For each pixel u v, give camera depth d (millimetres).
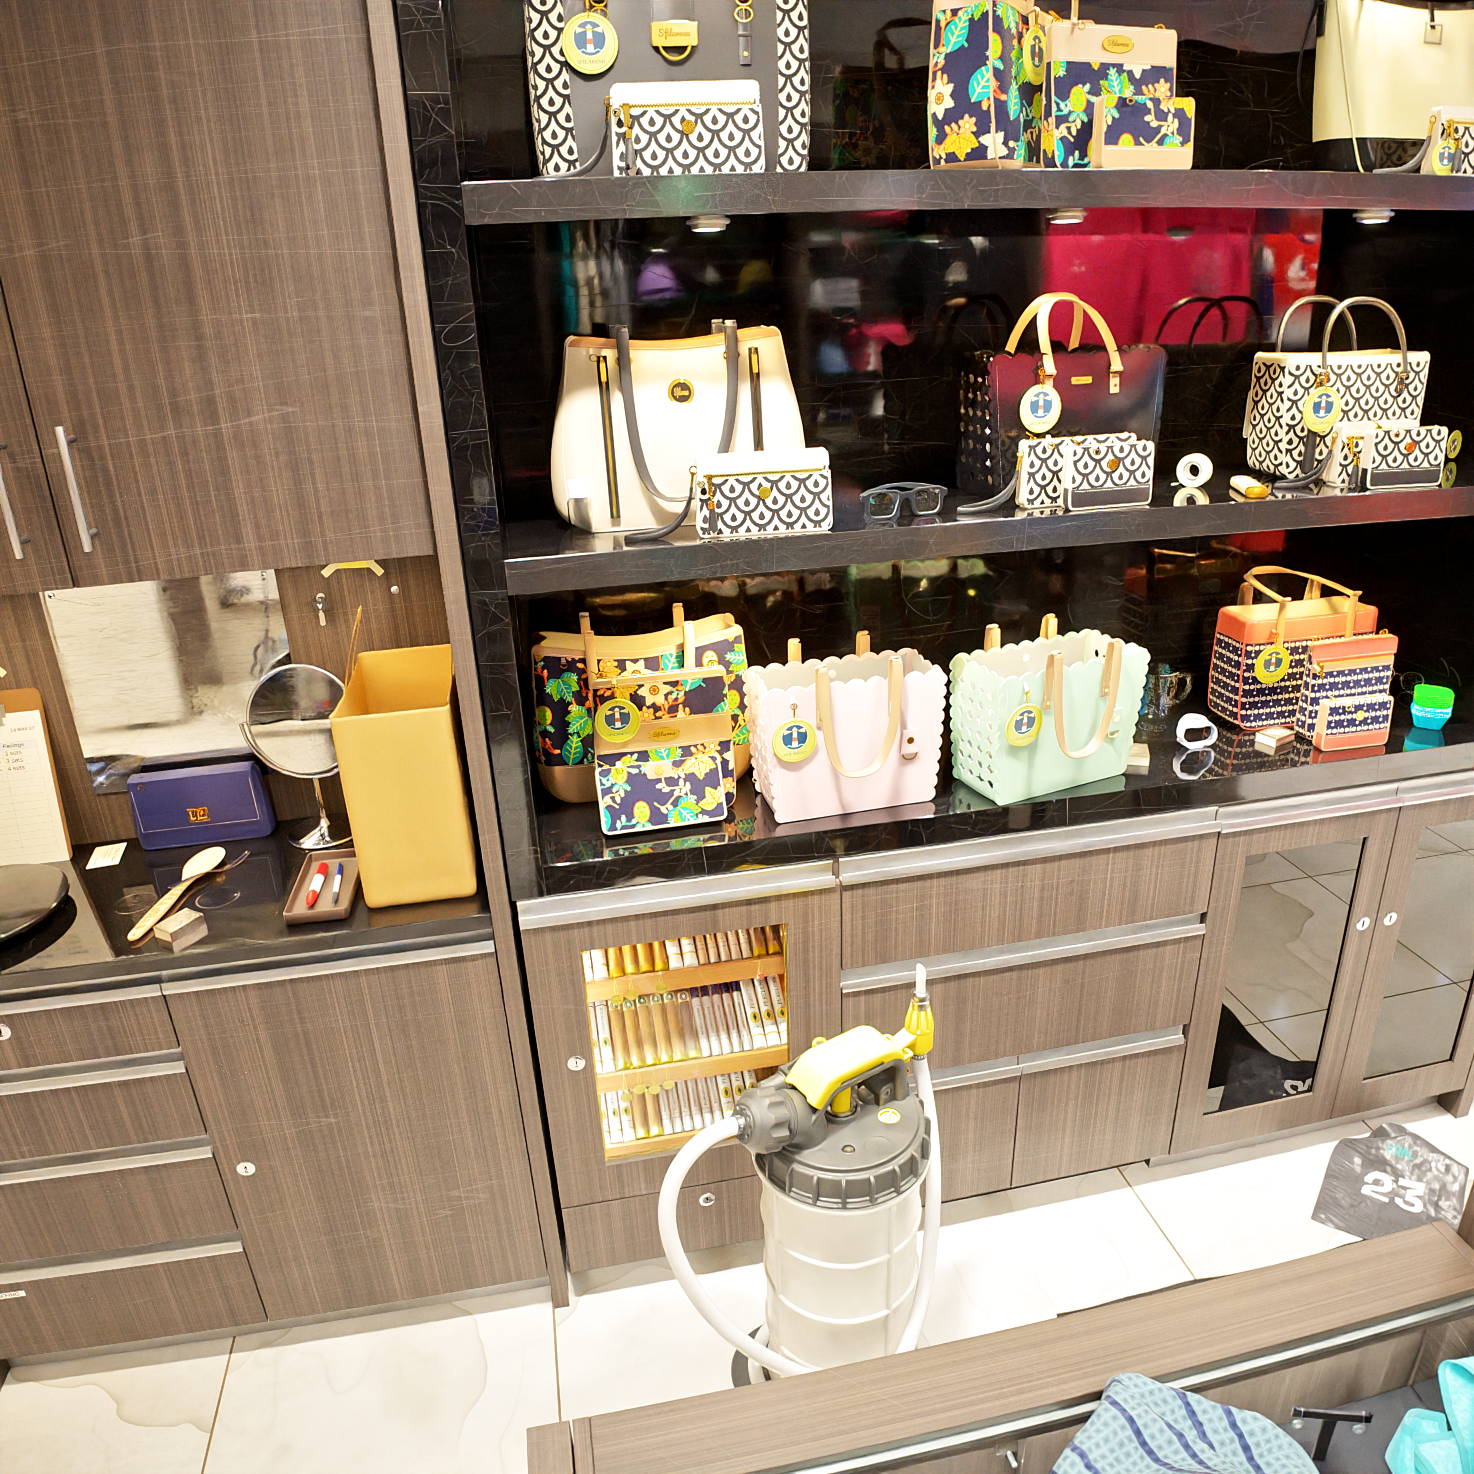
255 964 1685
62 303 1365
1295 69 1882
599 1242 2011
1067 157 1527
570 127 1464
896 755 1825
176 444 1455
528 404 1850
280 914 1720
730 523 1607
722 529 1608
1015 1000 1988
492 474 1486
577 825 1849
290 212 1380
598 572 1564
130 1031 1668
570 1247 2002
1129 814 1903
